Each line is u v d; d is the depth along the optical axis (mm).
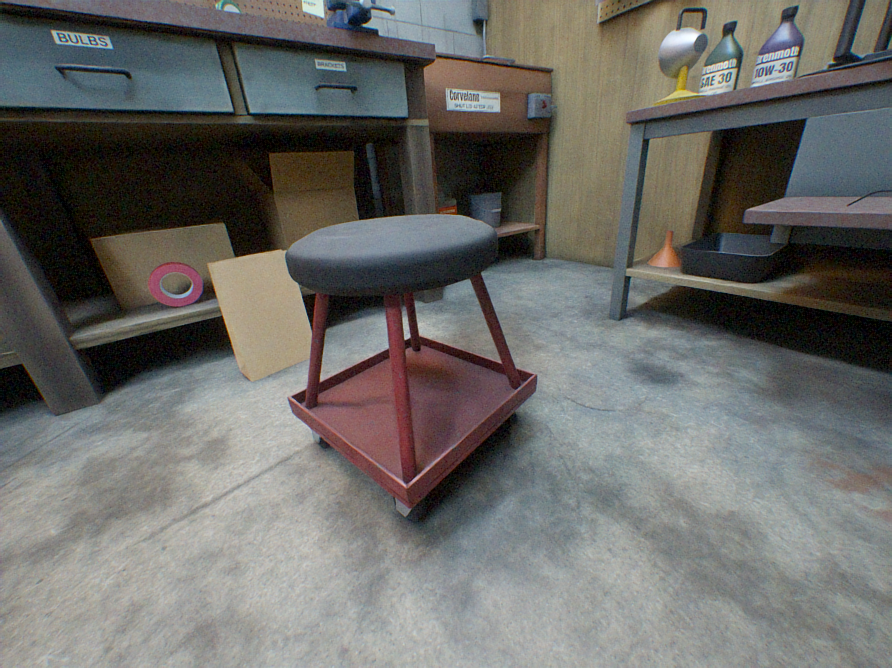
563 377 882
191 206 1423
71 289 1240
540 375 899
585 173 1751
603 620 406
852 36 663
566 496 563
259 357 982
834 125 671
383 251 414
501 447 674
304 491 612
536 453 653
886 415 676
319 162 1222
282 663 392
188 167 1384
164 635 426
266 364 998
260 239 1600
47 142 987
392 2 1688
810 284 855
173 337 1339
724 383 809
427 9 1792
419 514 521
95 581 493
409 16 1750
